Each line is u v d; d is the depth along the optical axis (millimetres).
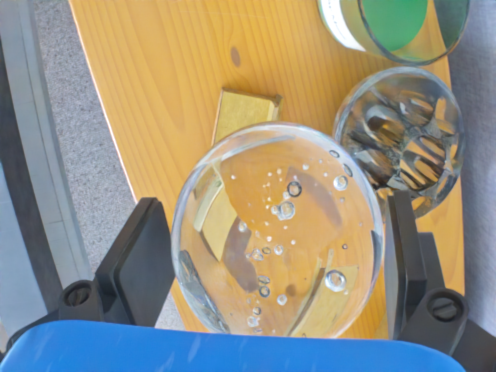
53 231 791
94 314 108
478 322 459
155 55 311
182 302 381
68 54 893
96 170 986
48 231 790
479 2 298
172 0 299
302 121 339
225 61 318
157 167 339
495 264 391
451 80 384
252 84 326
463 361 84
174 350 77
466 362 84
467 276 469
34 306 726
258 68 322
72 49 891
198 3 302
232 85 324
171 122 328
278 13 310
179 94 322
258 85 326
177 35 308
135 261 129
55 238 796
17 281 707
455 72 372
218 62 318
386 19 283
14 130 699
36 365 77
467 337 89
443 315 90
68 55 894
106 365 75
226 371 71
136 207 144
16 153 699
